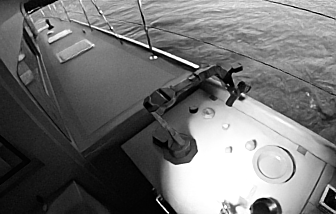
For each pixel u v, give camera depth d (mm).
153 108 694
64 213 867
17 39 1056
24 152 780
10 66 596
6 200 756
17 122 664
